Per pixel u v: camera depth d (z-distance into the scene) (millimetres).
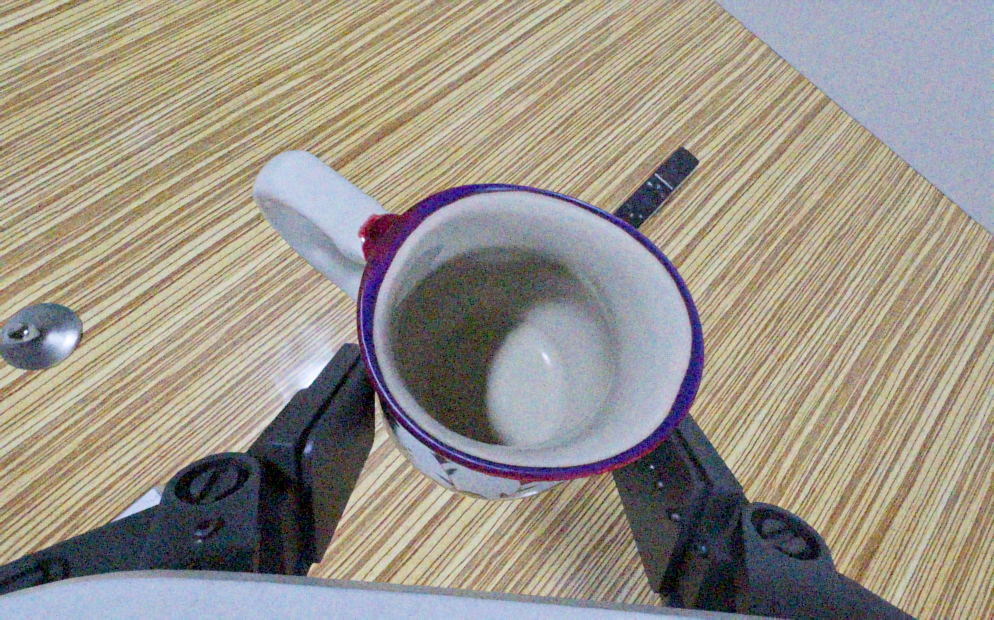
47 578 51
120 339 415
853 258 571
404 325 135
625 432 73
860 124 643
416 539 404
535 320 159
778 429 488
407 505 411
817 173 604
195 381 415
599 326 130
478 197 92
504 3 608
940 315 566
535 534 420
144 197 457
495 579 404
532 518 424
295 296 451
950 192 620
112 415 397
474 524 415
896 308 559
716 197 567
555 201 94
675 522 75
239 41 528
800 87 647
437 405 151
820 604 54
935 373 539
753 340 515
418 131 529
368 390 101
